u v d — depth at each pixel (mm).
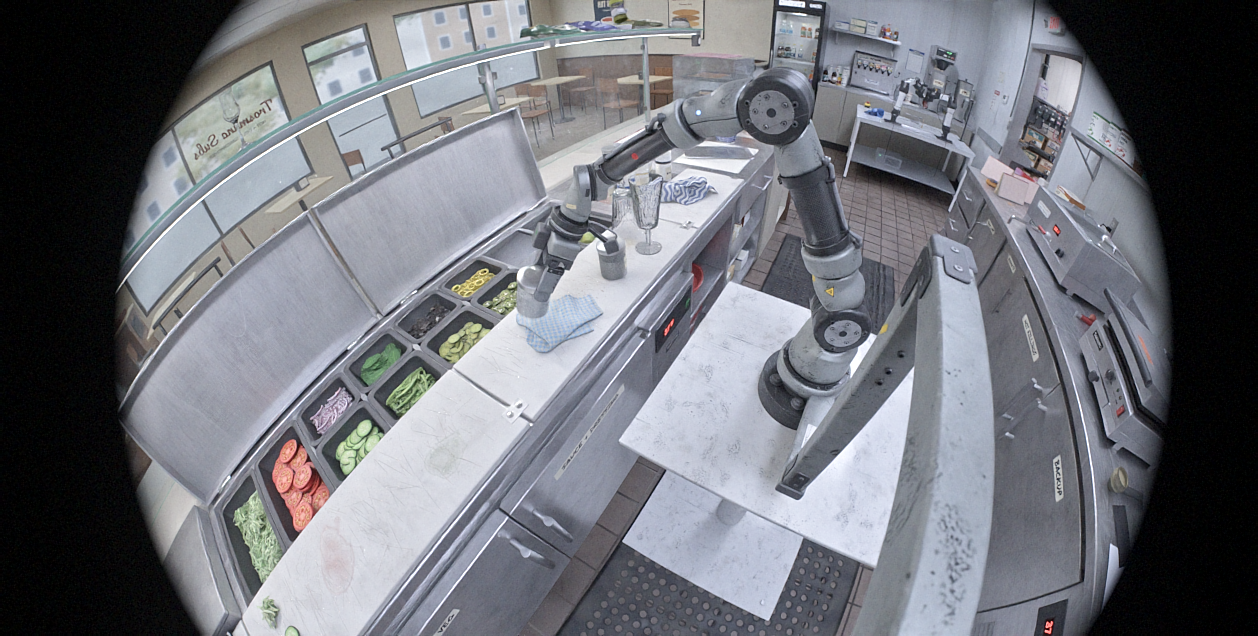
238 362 530
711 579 1127
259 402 587
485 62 918
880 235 2672
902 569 78
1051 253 892
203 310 435
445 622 545
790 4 3115
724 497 529
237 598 323
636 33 1048
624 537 1261
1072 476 474
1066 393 610
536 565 851
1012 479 725
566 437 770
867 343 724
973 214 1562
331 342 743
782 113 294
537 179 1184
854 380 285
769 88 281
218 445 487
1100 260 645
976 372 114
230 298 492
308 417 668
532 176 1183
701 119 349
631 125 1863
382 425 631
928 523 81
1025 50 1495
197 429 435
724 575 1133
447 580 555
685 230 1005
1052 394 660
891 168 3273
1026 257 962
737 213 1406
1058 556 408
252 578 390
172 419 371
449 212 957
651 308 1036
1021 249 1001
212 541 373
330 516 467
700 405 645
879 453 550
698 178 1135
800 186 350
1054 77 1951
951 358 120
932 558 73
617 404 951
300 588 369
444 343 825
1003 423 881
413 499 502
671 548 1214
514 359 702
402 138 753
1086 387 549
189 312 388
